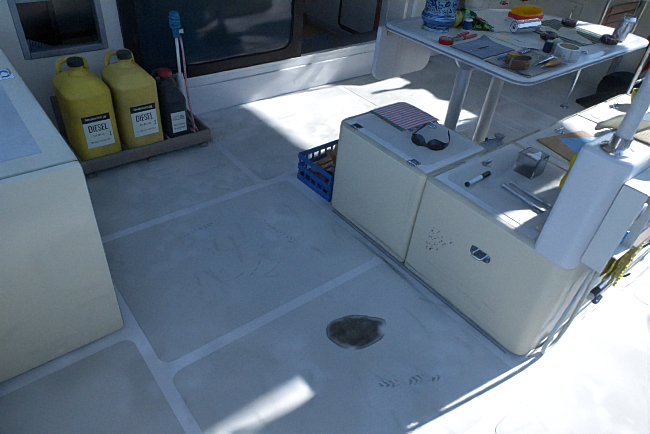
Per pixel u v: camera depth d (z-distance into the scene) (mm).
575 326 1802
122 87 2178
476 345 1692
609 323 1825
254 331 1662
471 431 1439
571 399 1552
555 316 1608
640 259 2141
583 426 1480
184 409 1421
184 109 2433
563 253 1375
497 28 2286
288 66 3119
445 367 1609
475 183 1689
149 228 2041
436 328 1738
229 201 2235
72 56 2172
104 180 2286
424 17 2134
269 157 2570
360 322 1731
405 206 1841
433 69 3812
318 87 3355
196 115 2882
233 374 1524
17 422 1349
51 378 1463
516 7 2468
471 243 1639
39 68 2276
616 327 1812
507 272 1558
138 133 2331
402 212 1867
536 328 1566
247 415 1420
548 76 1850
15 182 1147
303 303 1783
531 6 2493
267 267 1914
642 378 1639
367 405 1477
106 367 1507
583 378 1619
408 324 1742
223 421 1400
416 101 3299
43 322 1407
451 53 1976
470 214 1599
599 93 3420
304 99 3178
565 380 1607
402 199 1842
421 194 1771
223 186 2326
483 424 1460
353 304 1797
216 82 2851
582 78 3884
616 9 3164
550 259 1416
